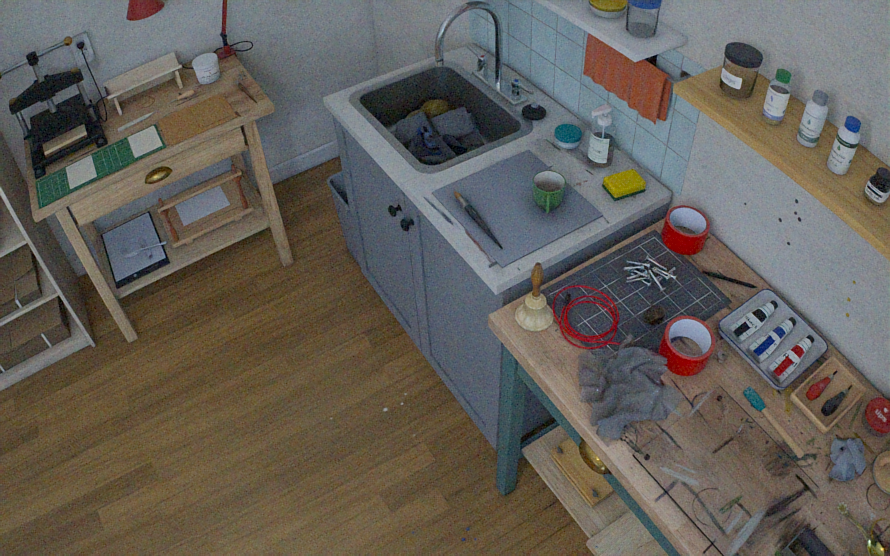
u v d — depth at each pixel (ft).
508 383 5.301
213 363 8.133
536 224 5.235
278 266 9.133
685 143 5.047
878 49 3.123
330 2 8.788
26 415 7.696
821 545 3.330
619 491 4.309
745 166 4.576
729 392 4.230
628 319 4.678
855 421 3.964
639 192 5.420
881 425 3.805
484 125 6.738
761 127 3.654
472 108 6.804
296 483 7.045
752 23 3.908
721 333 4.495
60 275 7.926
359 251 8.202
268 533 6.663
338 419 7.542
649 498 3.805
